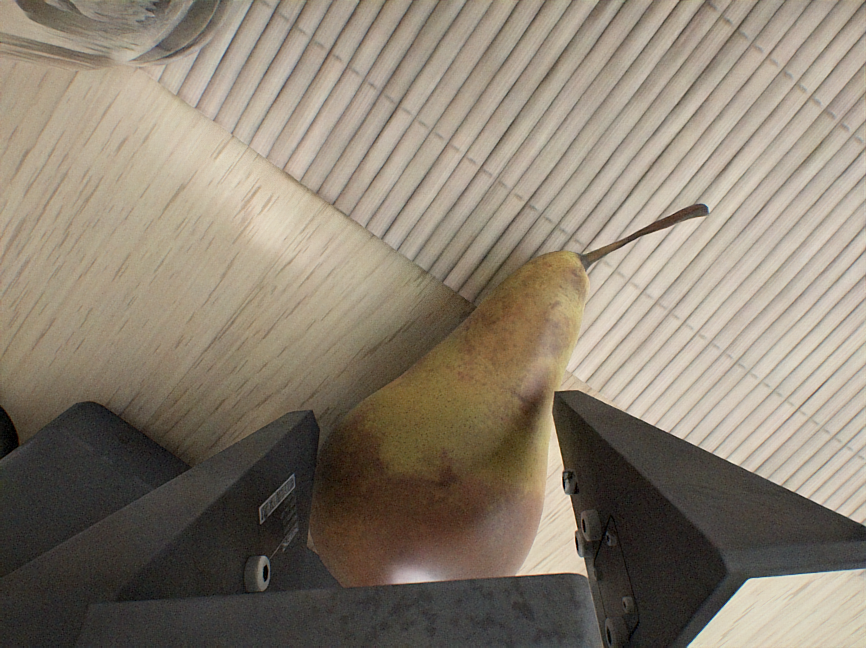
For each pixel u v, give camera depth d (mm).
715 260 186
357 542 146
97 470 176
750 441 207
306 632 56
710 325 193
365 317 195
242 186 181
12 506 149
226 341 198
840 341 195
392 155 176
